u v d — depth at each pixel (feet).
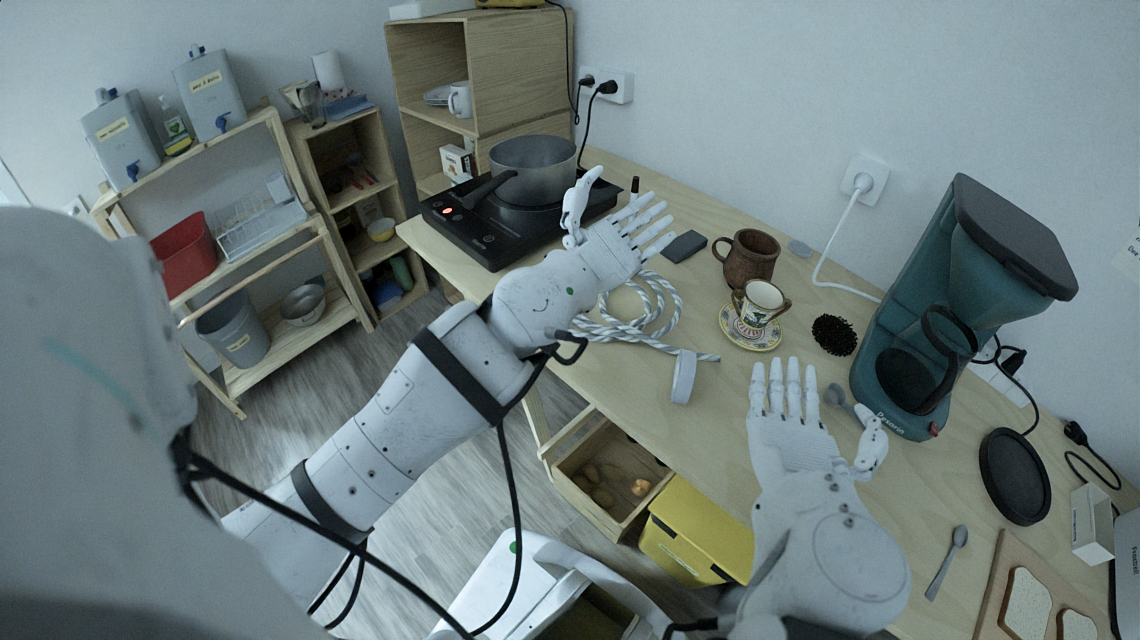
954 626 0.937
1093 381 1.305
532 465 4.199
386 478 0.922
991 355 1.801
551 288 1.208
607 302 2.179
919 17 1.320
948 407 1.536
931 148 1.688
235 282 4.582
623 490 3.991
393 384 0.999
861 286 2.353
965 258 1.081
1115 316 1.097
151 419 0.189
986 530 1.185
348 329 5.466
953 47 1.277
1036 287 0.802
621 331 2.003
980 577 1.045
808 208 2.553
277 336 4.753
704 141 2.878
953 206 1.261
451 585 3.268
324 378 4.848
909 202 1.965
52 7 1.166
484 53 2.553
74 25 1.436
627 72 2.941
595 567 2.580
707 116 2.729
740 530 2.468
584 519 3.800
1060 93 0.948
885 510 1.344
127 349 0.211
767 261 2.010
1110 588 0.763
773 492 0.774
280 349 4.583
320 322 4.956
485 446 4.332
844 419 1.671
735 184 2.900
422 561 3.404
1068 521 1.086
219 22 2.673
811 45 1.881
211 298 4.048
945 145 1.611
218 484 3.615
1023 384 1.650
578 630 1.643
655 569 3.441
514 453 4.289
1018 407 1.633
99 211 2.208
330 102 3.767
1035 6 0.825
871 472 0.829
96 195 2.472
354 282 5.237
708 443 1.615
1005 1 0.927
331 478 0.858
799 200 2.573
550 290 1.204
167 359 0.345
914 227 2.016
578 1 2.820
